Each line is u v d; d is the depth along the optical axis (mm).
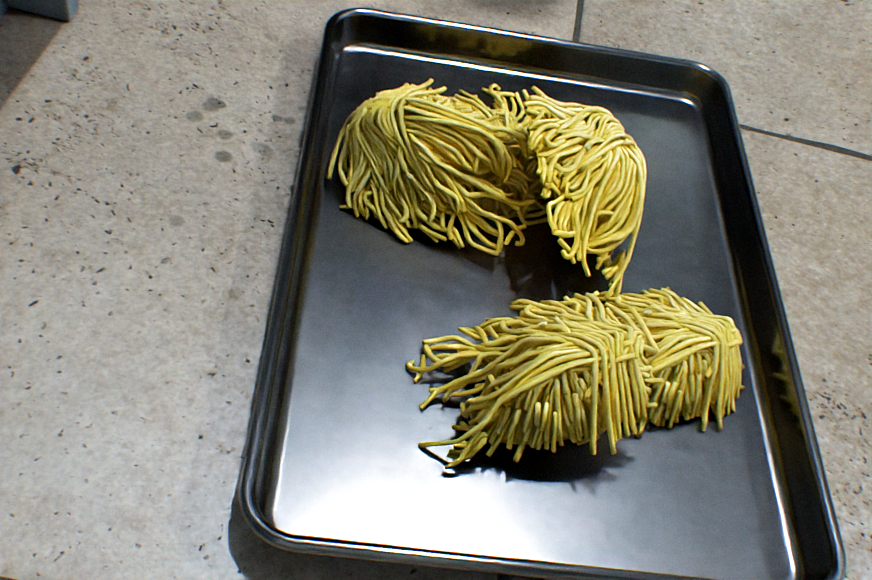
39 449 530
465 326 630
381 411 579
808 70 881
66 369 564
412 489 549
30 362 563
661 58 803
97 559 497
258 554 512
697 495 577
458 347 602
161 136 696
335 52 767
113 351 577
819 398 641
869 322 692
